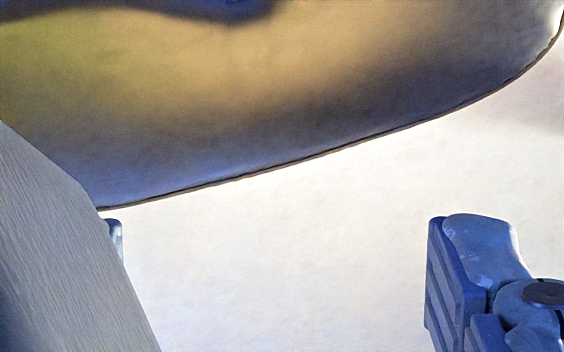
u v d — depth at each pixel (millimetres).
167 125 426
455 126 476
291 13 408
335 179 481
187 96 419
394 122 453
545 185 510
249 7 406
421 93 444
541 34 439
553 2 431
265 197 479
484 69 443
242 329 528
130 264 487
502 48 438
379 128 454
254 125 435
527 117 481
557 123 487
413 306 543
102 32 396
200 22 404
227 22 406
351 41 419
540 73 467
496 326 176
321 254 508
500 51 439
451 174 493
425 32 423
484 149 488
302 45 416
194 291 506
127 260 485
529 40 440
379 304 537
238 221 484
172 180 447
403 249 517
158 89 415
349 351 554
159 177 444
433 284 206
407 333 555
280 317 528
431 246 207
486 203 509
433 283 206
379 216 500
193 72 414
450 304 191
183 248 488
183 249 488
